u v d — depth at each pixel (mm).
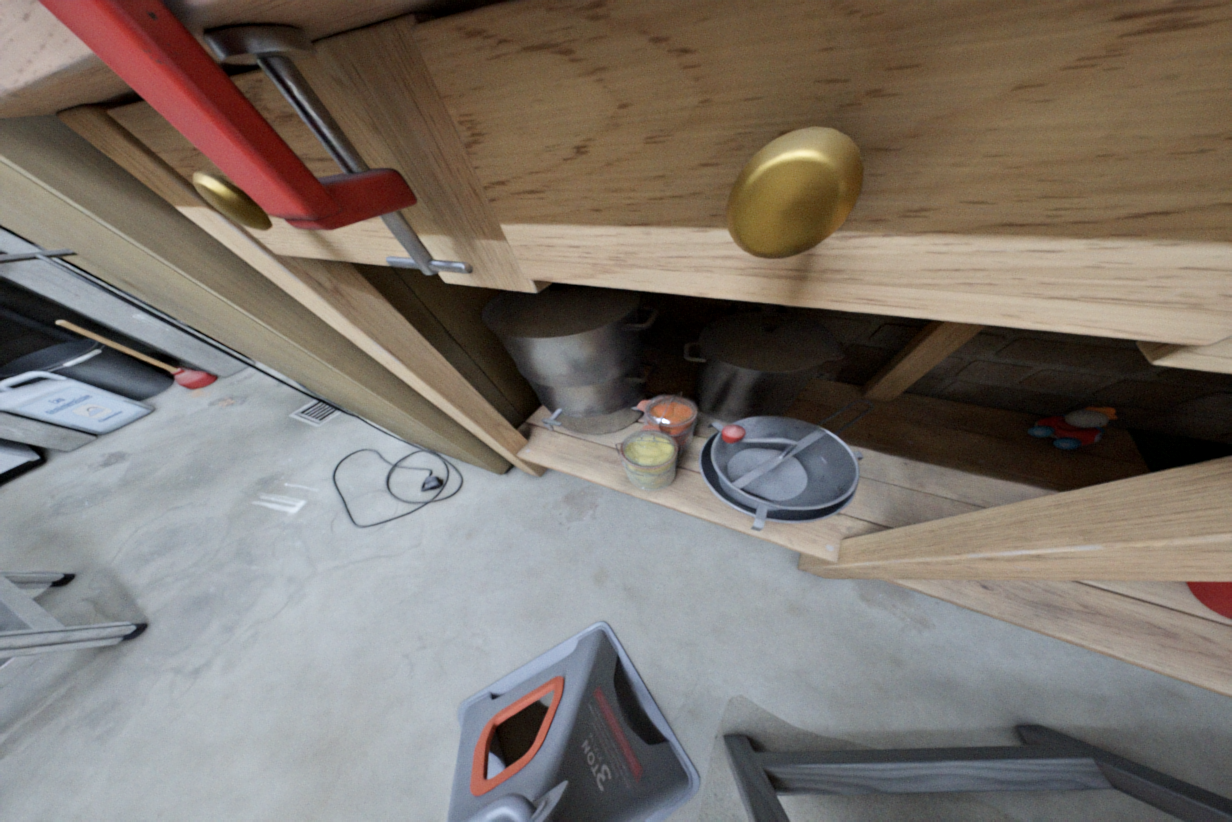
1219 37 56
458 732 520
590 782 353
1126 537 186
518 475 868
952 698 495
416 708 546
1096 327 99
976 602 444
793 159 72
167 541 825
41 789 519
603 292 465
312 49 101
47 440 1068
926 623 562
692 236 121
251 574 741
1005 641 536
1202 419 580
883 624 567
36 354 1180
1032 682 499
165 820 482
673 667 552
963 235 92
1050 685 495
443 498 828
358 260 225
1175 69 59
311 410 1159
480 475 880
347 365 429
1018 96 68
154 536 839
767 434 572
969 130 75
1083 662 509
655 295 799
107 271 401
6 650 534
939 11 63
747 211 84
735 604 609
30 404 1016
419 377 430
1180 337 94
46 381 1060
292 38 96
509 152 119
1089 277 90
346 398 633
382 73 116
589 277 159
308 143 150
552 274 167
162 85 86
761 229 87
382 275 422
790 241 87
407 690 564
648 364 596
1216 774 423
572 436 739
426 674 578
